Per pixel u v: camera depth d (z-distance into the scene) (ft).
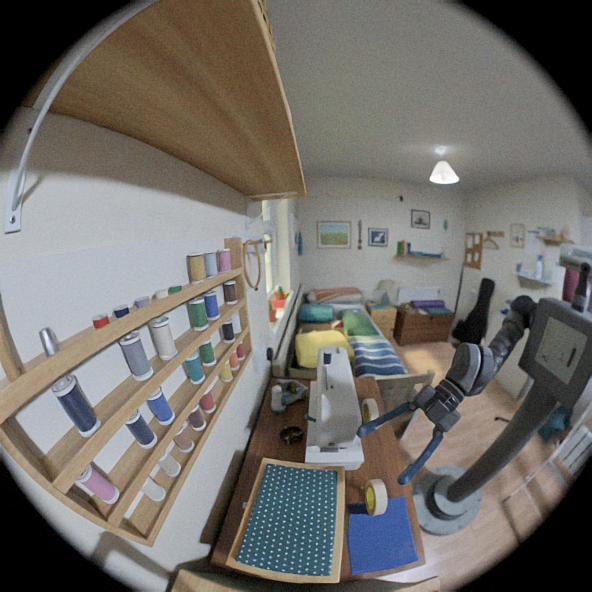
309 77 2.026
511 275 4.812
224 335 1.480
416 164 5.379
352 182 7.955
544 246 2.888
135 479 0.341
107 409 0.403
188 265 1.108
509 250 4.798
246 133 0.745
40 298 0.242
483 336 6.525
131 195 0.613
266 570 0.331
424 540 0.992
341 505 0.829
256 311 2.624
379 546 0.579
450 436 3.216
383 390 3.226
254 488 0.989
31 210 0.166
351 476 1.401
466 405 3.990
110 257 0.542
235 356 1.559
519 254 4.250
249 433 2.067
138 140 0.543
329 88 2.316
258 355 2.408
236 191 1.815
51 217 0.255
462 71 0.854
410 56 1.061
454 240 7.996
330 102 2.778
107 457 0.349
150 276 0.787
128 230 0.637
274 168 1.281
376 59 1.356
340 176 7.880
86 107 0.172
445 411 0.751
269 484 1.010
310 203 8.457
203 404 1.057
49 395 0.215
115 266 0.572
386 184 7.767
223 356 1.265
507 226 4.689
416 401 0.922
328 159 6.009
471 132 2.403
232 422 1.643
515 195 3.795
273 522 0.700
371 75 1.777
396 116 2.899
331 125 3.733
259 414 2.551
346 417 1.333
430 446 0.756
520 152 1.912
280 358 3.482
